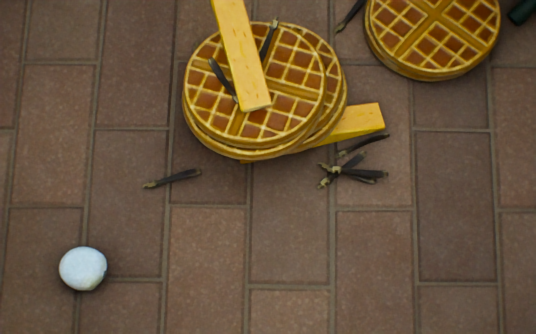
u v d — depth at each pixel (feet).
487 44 5.304
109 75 5.463
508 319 4.961
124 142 5.334
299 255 5.103
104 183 5.263
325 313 5.004
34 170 5.299
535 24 5.480
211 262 5.108
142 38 5.530
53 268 5.123
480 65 5.410
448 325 4.963
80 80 5.458
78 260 5.012
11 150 5.352
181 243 5.145
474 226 5.122
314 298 5.030
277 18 5.051
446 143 5.272
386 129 5.308
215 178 5.253
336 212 5.177
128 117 5.380
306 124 4.893
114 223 5.191
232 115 4.907
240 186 5.234
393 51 5.309
